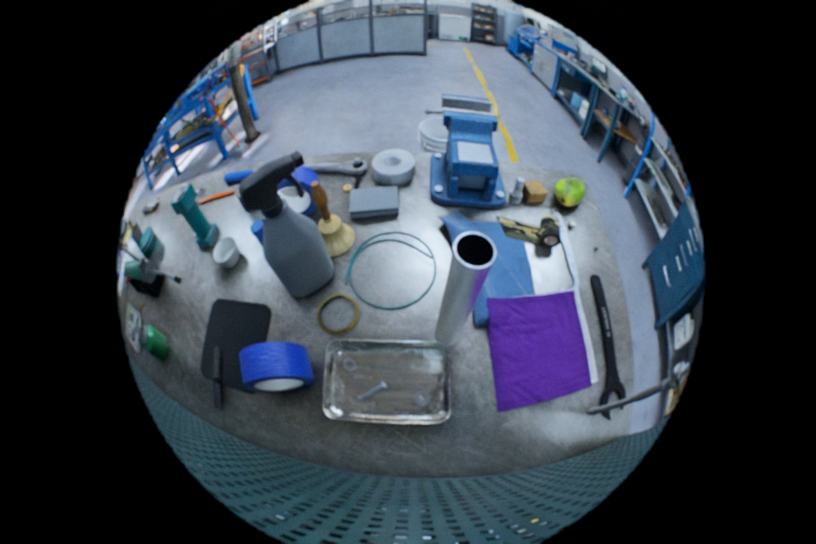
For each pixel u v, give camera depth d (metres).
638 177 1.842
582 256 0.560
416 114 2.358
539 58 2.793
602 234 0.592
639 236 1.739
